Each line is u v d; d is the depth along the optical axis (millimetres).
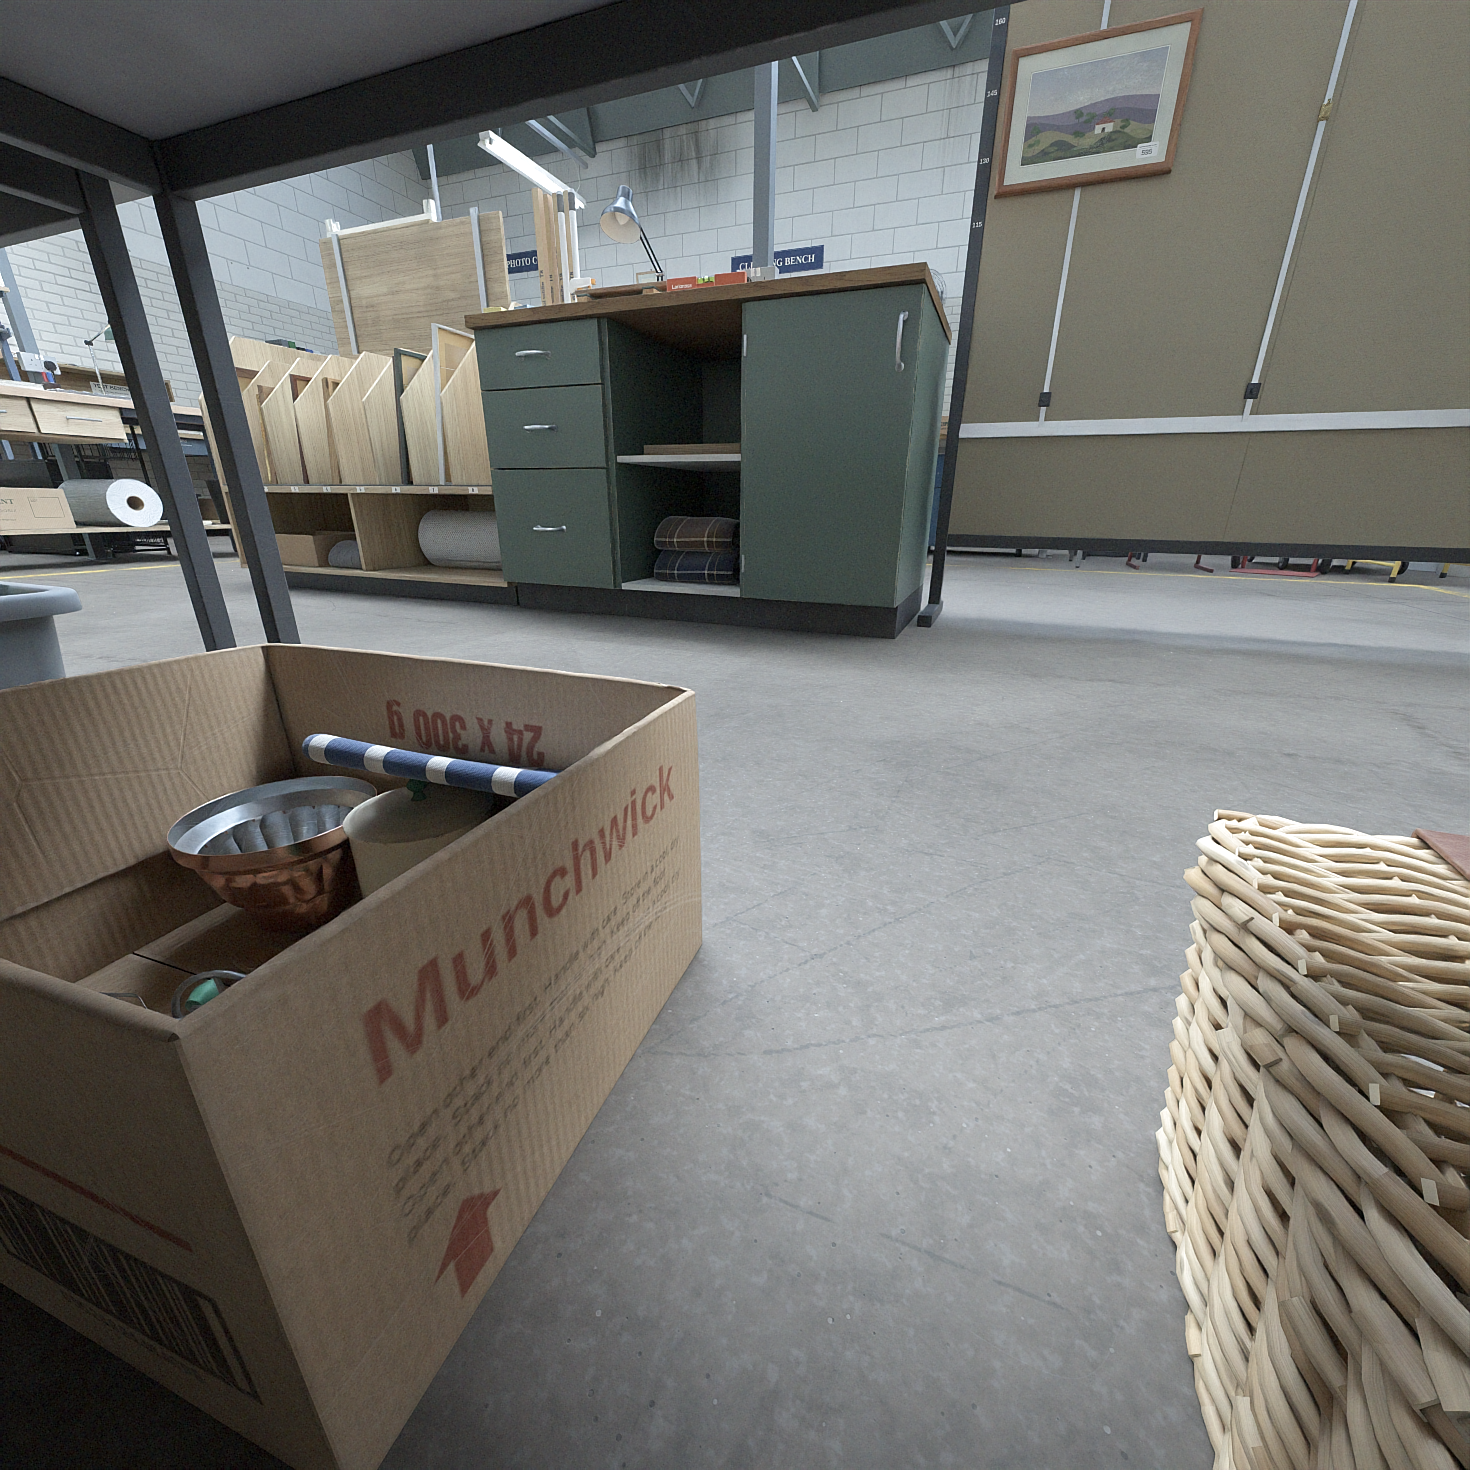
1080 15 1647
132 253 5717
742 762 964
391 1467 259
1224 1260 272
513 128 7485
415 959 241
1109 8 1618
